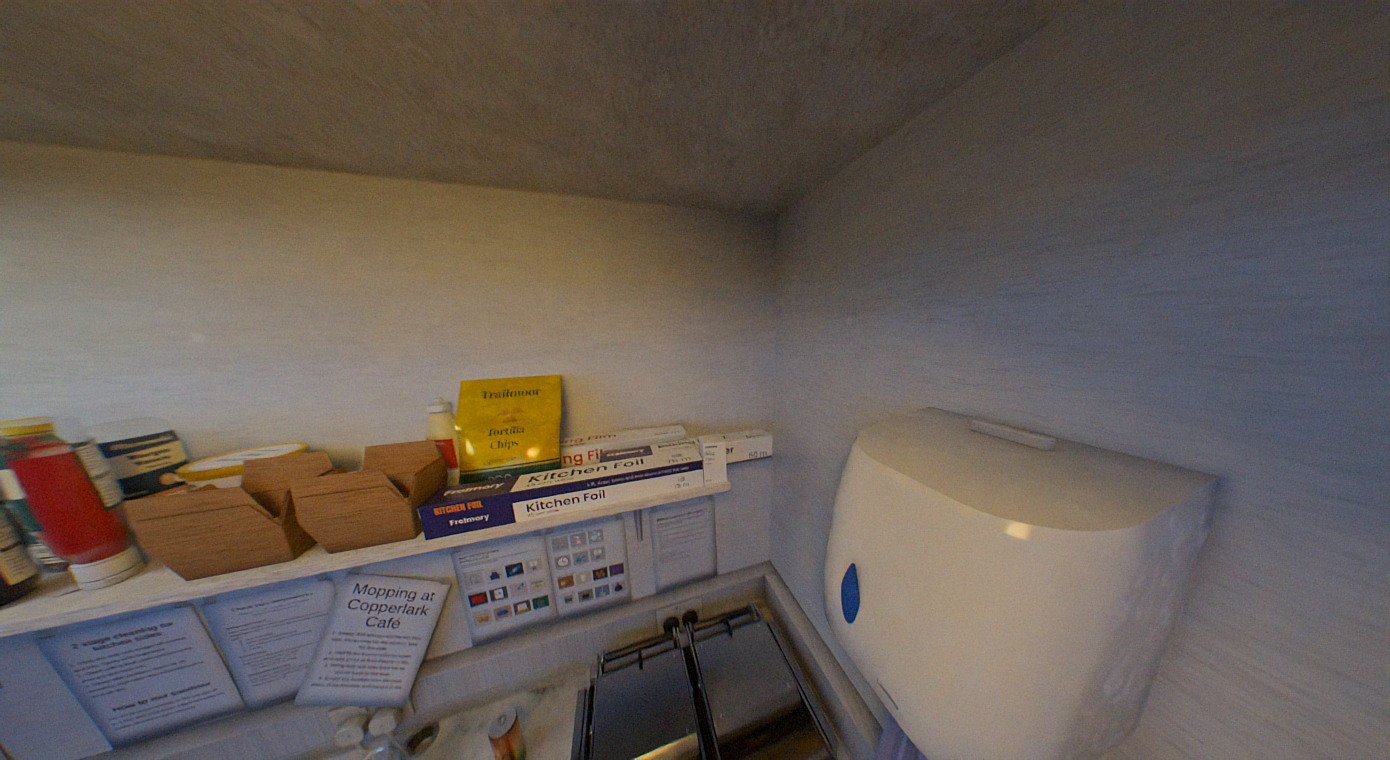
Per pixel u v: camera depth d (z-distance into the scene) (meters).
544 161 0.516
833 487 0.680
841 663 0.709
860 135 0.469
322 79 0.337
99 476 0.363
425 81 0.345
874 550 0.307
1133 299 0.264
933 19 0.291
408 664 0.682
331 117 0.396
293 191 0.515
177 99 0.356
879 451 0.340
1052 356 0.317
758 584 0.987
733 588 0.956
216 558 0.380
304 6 0.262
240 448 0.558
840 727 0.659
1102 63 0.268
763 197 0.684
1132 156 0.257
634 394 0.778
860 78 0.360
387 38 0.293
